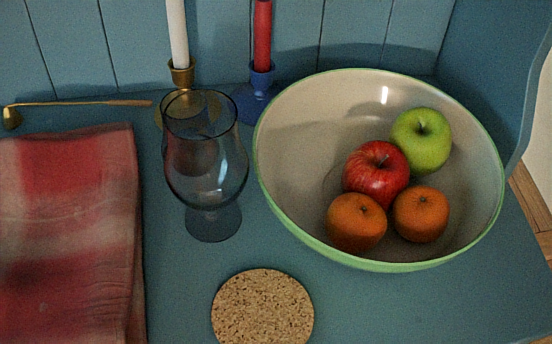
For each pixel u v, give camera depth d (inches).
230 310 17.02
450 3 23.36
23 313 15.08
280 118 20.74
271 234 19.59
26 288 15.86
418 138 19.12
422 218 17.61
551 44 17.00
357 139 22.57
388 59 25.97
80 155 19.73
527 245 19.73
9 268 16.60
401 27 24.29
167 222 19.66
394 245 18.85
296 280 18.02
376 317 17.36
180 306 17.23
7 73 22.14
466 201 19.63
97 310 15.12
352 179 18.85
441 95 21.17
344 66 25.94
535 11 16.93
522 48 18.27
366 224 17.20
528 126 19.16
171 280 17.91
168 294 17.51
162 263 18.37
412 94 22.03
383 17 23.63
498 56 20.23
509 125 20.03
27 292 15.73
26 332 14.49
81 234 17.99
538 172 66.69
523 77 18.51
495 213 16.70
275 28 23.27
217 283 17.97
